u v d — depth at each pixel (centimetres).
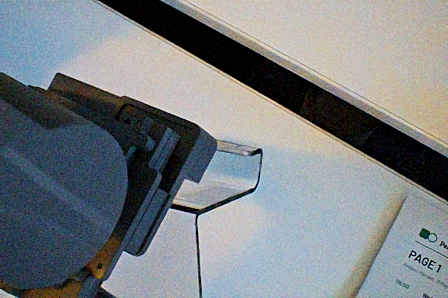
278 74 144.3
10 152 30.0
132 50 70.9
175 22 98.0
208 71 70.6
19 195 30.8
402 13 68.4
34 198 31.3
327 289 68.0
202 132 43.3
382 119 69.1
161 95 70.3
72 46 71.0
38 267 32.6
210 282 68.2
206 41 98.2
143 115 45.3
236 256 68.5
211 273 68.3
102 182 33.2
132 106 45.8
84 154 32.2
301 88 144.0
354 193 69.1
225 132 69.8
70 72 70.7
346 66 67.8
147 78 70.5
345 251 68.4
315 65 67.9
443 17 68.3
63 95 48.9
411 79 67.6
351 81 67.7
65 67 70.7
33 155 30.6
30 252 32.1
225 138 69.8
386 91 67.5
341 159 69.4
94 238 33.9
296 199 69.0
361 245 68.5
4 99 32.4
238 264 68.4
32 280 32.6
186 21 98.0
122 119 45.5
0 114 29.6
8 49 71.0
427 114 67.2
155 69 70.6
